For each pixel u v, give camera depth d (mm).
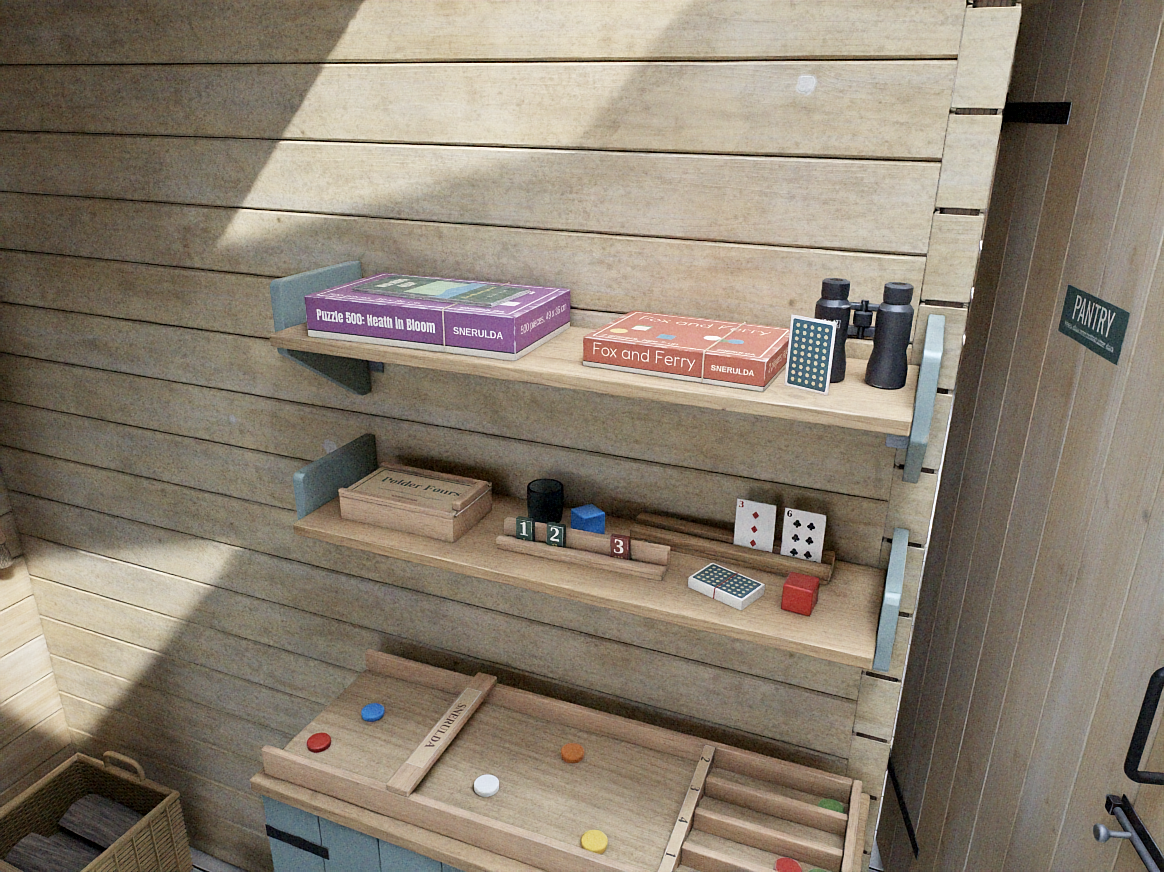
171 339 1650
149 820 2005
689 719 1474
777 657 1366
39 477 1958
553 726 1503
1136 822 1060
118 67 1482
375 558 1634
